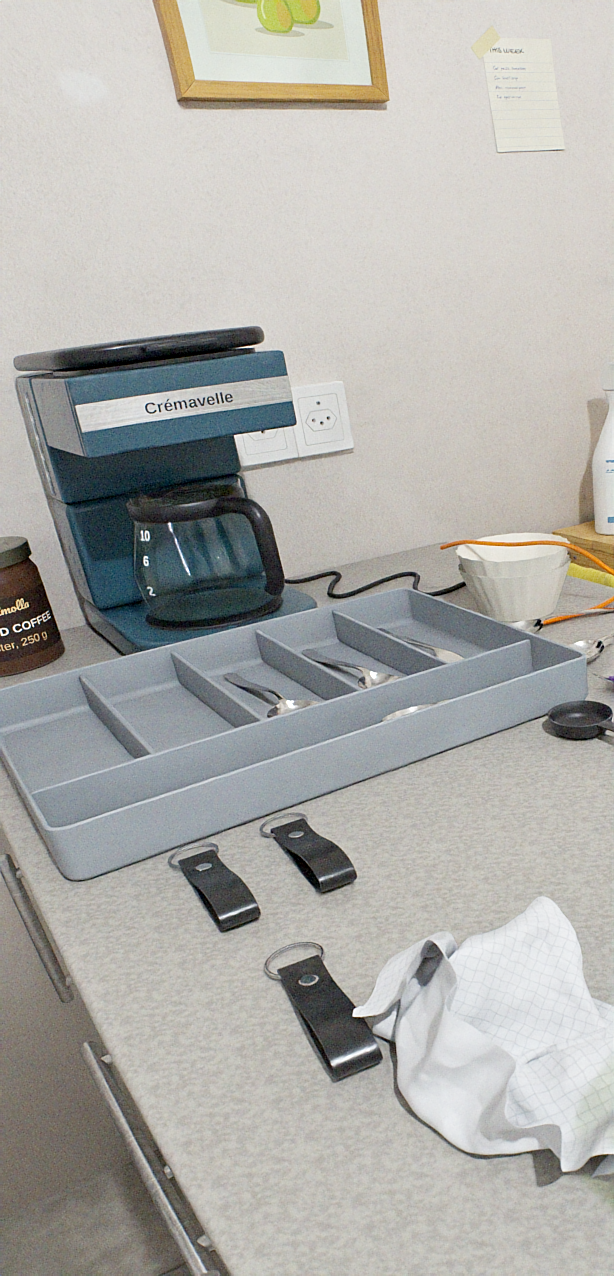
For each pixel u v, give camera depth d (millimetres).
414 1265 314
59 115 855
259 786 600
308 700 783
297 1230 330
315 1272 313
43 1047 1209
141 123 895
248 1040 426
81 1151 1299
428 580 1107
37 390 825
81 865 551
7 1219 1261
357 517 1199
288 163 992
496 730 699
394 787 637
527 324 1238
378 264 1095
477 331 1201
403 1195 343
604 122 1188
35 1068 1212
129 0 859
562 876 525
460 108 1075
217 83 904
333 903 519
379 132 1034
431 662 769
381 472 1195
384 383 1155
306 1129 375
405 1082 374
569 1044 380
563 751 667
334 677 743
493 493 1303
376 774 651
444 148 1084
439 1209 336
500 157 1128
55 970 770
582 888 513
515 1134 341
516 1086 357
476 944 392
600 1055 362
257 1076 404
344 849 570
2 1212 1257
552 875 527
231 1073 407
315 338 1086
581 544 1321
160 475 939
